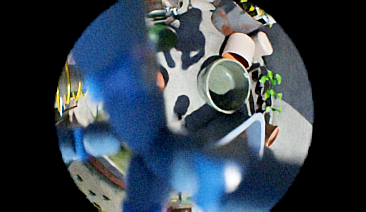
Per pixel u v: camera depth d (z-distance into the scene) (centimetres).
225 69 19.4
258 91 21.0
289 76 11.4
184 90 22.1
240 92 18.5
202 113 24.7
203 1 10.7
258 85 22.5
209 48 18.4
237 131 13.5
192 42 17.7
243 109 25.5
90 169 110.1
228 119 19.4
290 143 17.2
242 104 16.2
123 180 182.2
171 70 20.1
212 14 12.5
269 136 21.3
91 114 100.8
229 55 19.0
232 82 20.8
